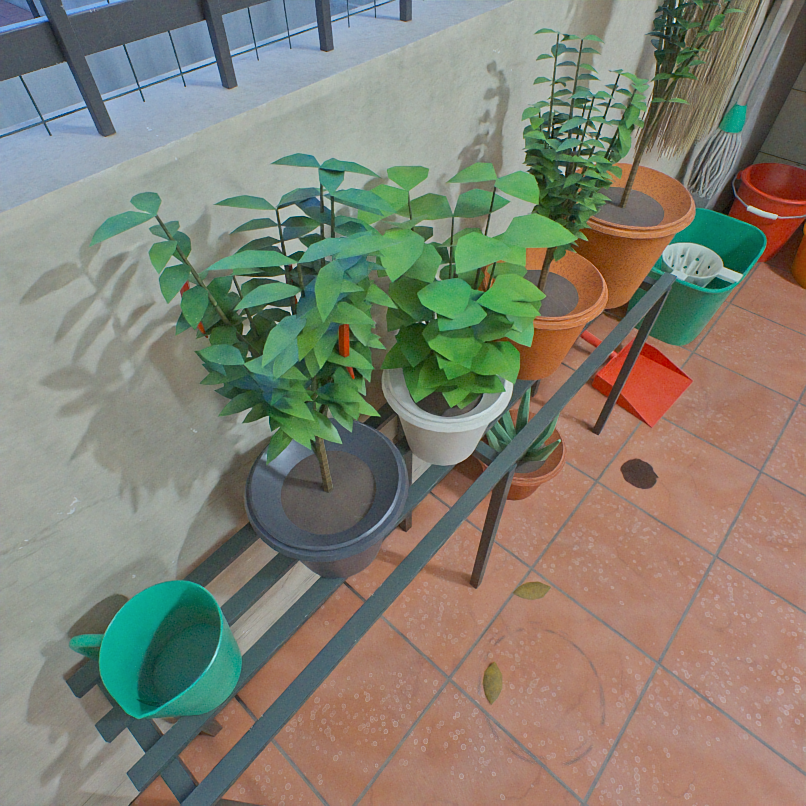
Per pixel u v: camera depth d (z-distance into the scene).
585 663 1.067
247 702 1.029
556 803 0.926
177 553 0.660
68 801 0.770
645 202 0.914
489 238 0.498
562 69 0.759
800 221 1.756
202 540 0.686
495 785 0.943
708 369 1.564
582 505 1.289
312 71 0.475
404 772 0.956
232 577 0.795
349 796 0.935
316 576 1.046
